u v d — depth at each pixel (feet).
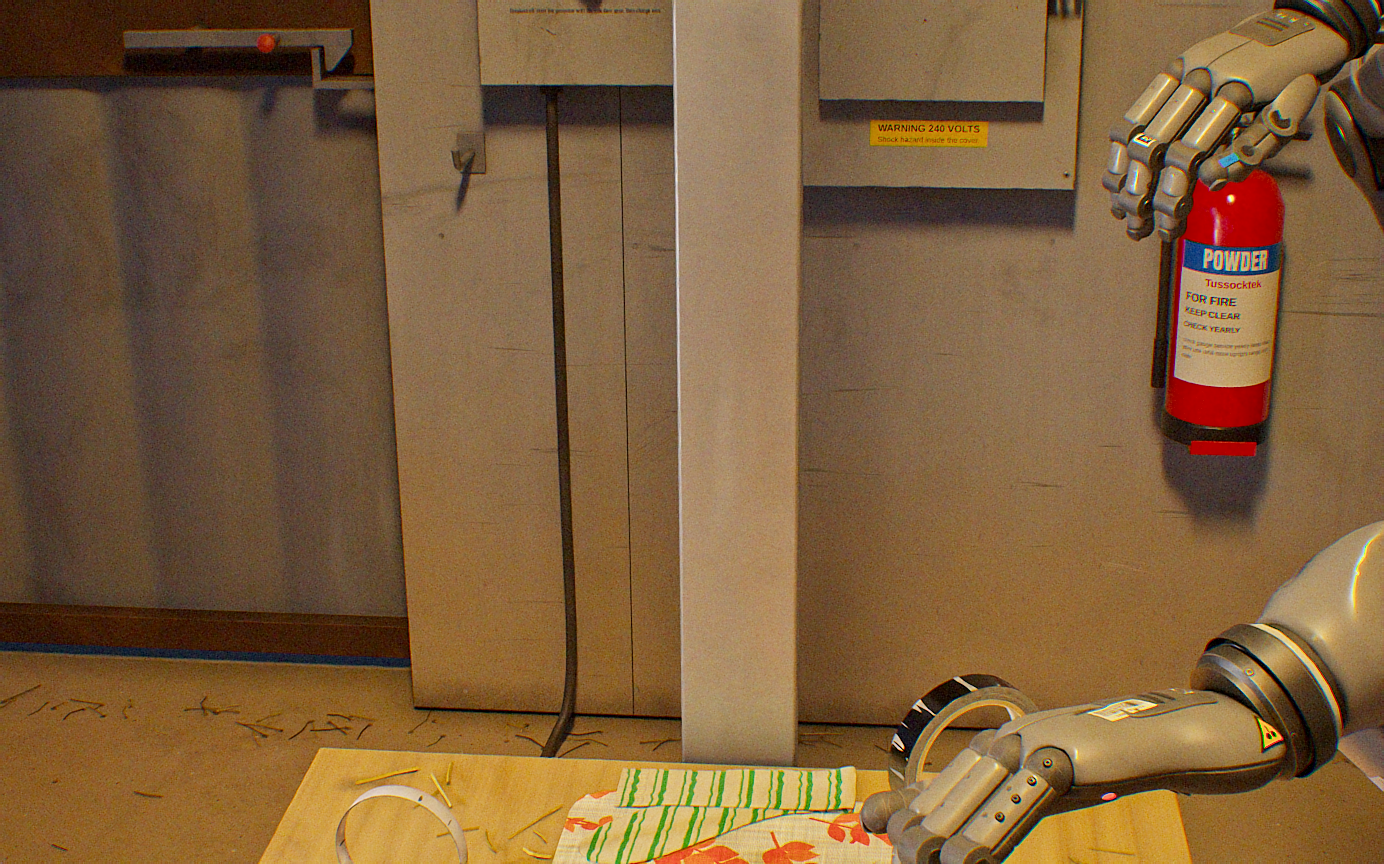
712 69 4.147
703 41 4.129
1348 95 4.937
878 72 8.962
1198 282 9.150
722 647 4.609
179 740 10.685
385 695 11.143
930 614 10.422
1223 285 9.092
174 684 11.292
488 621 10.705
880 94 8.996
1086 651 10.404
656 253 9.897
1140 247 9.632
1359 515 9.988
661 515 10.385
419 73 9.703
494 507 10.469
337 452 11.080
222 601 11.484
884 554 10.331
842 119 9.225
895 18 8.870
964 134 9.188
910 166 9.268
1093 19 9.278
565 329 10.085
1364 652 2.594
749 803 4.488
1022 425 10.010
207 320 10.887
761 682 4.631
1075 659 10.426
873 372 9.995
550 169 9.576
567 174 9.804
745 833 4.397
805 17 9.079
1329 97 5.010
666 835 4.380
